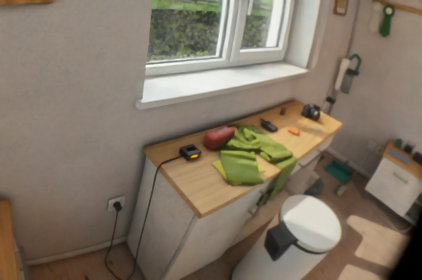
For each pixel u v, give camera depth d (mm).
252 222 1151
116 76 813
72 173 921
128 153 967
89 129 862
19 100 745
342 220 1002
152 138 976
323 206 663
